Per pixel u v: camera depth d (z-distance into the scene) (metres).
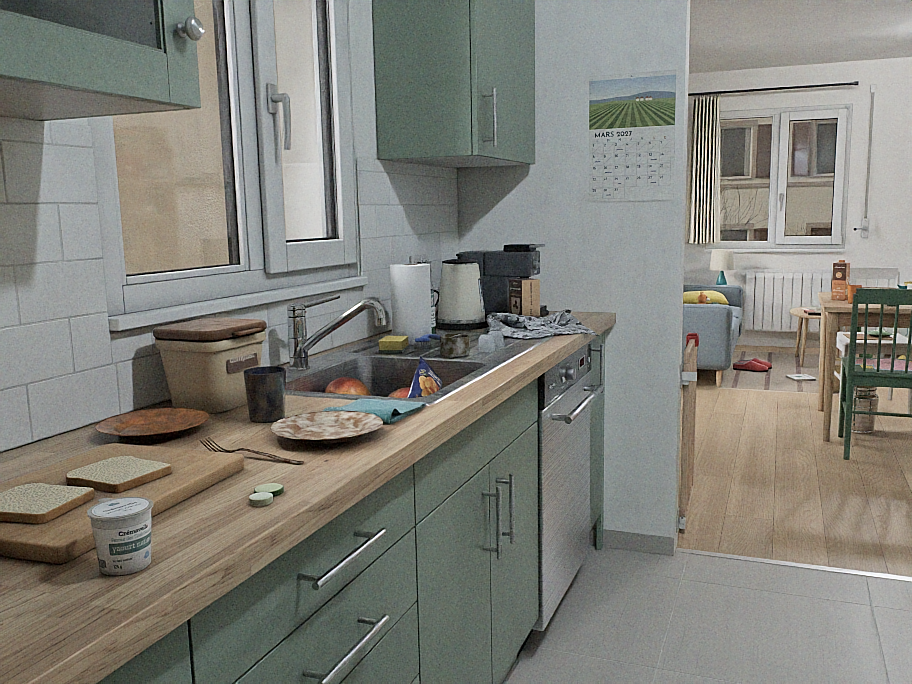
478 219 3.136
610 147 2.910
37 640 0.737
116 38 1.108
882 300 3.980
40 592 0.832
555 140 2.982
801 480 3.870
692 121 7.553
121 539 0.857
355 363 2.154
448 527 1.632
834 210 7.226
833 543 3.142
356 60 2.388
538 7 2.929
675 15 2.769
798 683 2.226
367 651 1.322
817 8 5.108
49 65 1.005
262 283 2.007
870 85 6.991
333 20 2.234
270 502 1.074
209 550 0.928
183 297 1.743
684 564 2.983
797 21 5.458
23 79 0.979
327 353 2.234
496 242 3.124
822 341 5.087
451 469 1.634
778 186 7.360
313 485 1.145
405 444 1.339
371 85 2.480
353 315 1.913
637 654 2.386
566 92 2.941
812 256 7.365
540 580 2.296
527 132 2.861
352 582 1.265
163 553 0.923
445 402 1.630
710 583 2.830
